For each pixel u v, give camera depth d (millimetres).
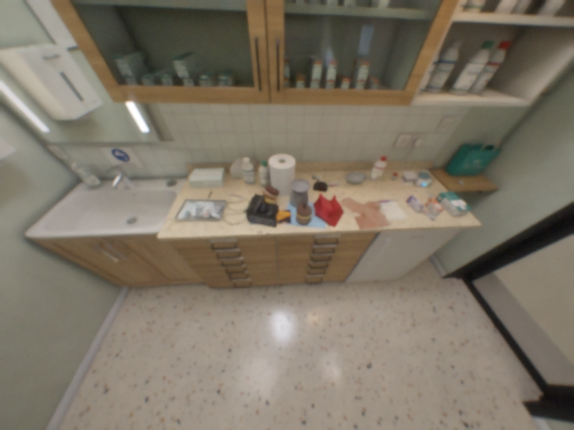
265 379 1181
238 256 1035
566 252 1052
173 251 1115
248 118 975
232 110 939
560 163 957
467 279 1617
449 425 1072
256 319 1409
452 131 1117
